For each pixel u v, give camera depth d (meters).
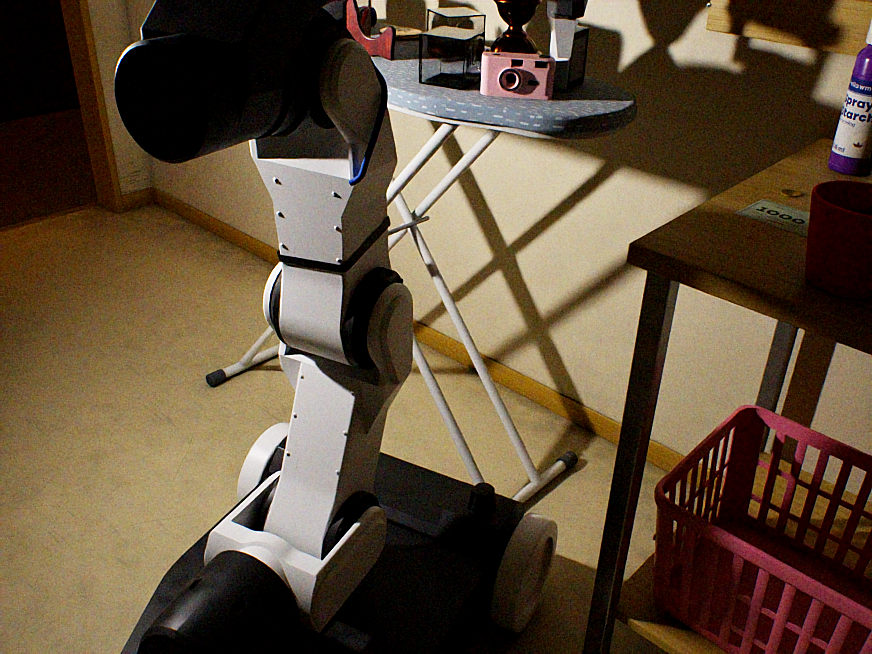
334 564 1.146
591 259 1.783
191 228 2.877
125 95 0.778
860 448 1.514
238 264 2.650
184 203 2.914
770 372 1.511
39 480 1.742
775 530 1.380
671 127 1.548
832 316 0.826
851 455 1.258
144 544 1.597
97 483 1.741
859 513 1.275
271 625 1.068
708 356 1.667
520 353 2.033
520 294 1.964
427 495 1.466
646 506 1.741
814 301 0.848
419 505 1.443
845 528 1.297
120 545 1.593
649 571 1.318
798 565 1.333
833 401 1.518
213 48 0.770
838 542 1.312
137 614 1.454
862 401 1.480
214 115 0.756
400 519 1.424
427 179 2.043
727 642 1.176
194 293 2.473
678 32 1.474
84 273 2.557
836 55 1.310
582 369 1.912
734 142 1.474
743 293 0.882
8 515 1.651
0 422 1.906
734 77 1.434
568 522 1.691
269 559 1.127
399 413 1.993
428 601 1.289
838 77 1.320
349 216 1.024
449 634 1.254
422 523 1.410
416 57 1.472
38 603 1.467
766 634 1.212
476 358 1.741
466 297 2.096
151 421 1.930
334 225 1.018
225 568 1.090
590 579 1.561
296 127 0.891
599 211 1.725
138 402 1.992
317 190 1.004
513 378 2.073
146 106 0.771
